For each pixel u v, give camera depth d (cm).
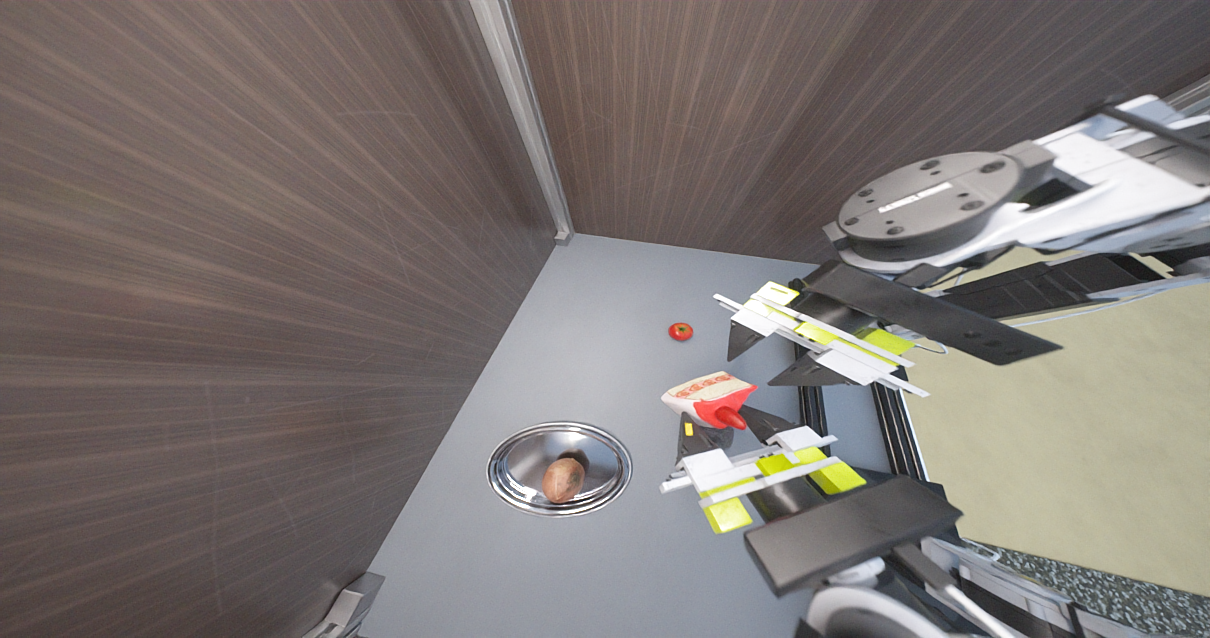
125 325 14.1
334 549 30.3
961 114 31.8
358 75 20.7
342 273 23.4
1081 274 24.0
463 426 46.1
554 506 38.4
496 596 34.8
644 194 54.1
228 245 16.7
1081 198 10.5
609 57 32.6
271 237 18.5
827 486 19.5
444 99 28.2
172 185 14.3
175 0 13.0
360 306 25.6
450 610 34.1
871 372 19.1
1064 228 11.2
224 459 19.3
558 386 50.0
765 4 26.1
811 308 20.7
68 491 13.8
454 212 33.8
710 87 33.7
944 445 110.1
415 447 38.8
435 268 33.3
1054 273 25.4
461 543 37.7
